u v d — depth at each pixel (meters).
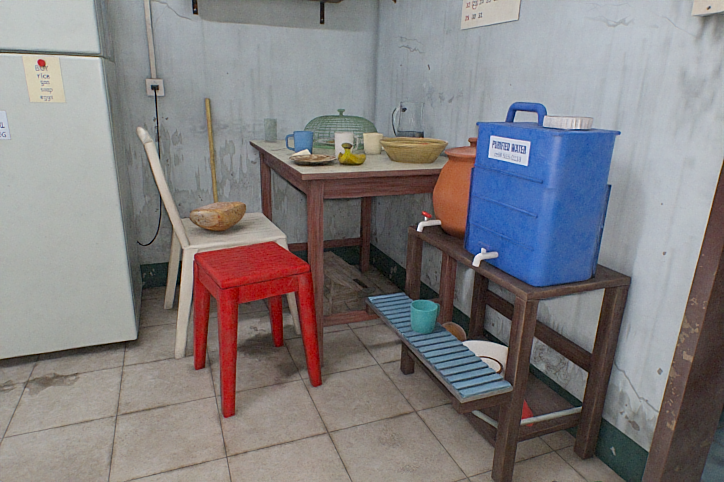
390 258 2.620
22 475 1.281
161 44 2.178
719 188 1.013
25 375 1.714
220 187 2.458
